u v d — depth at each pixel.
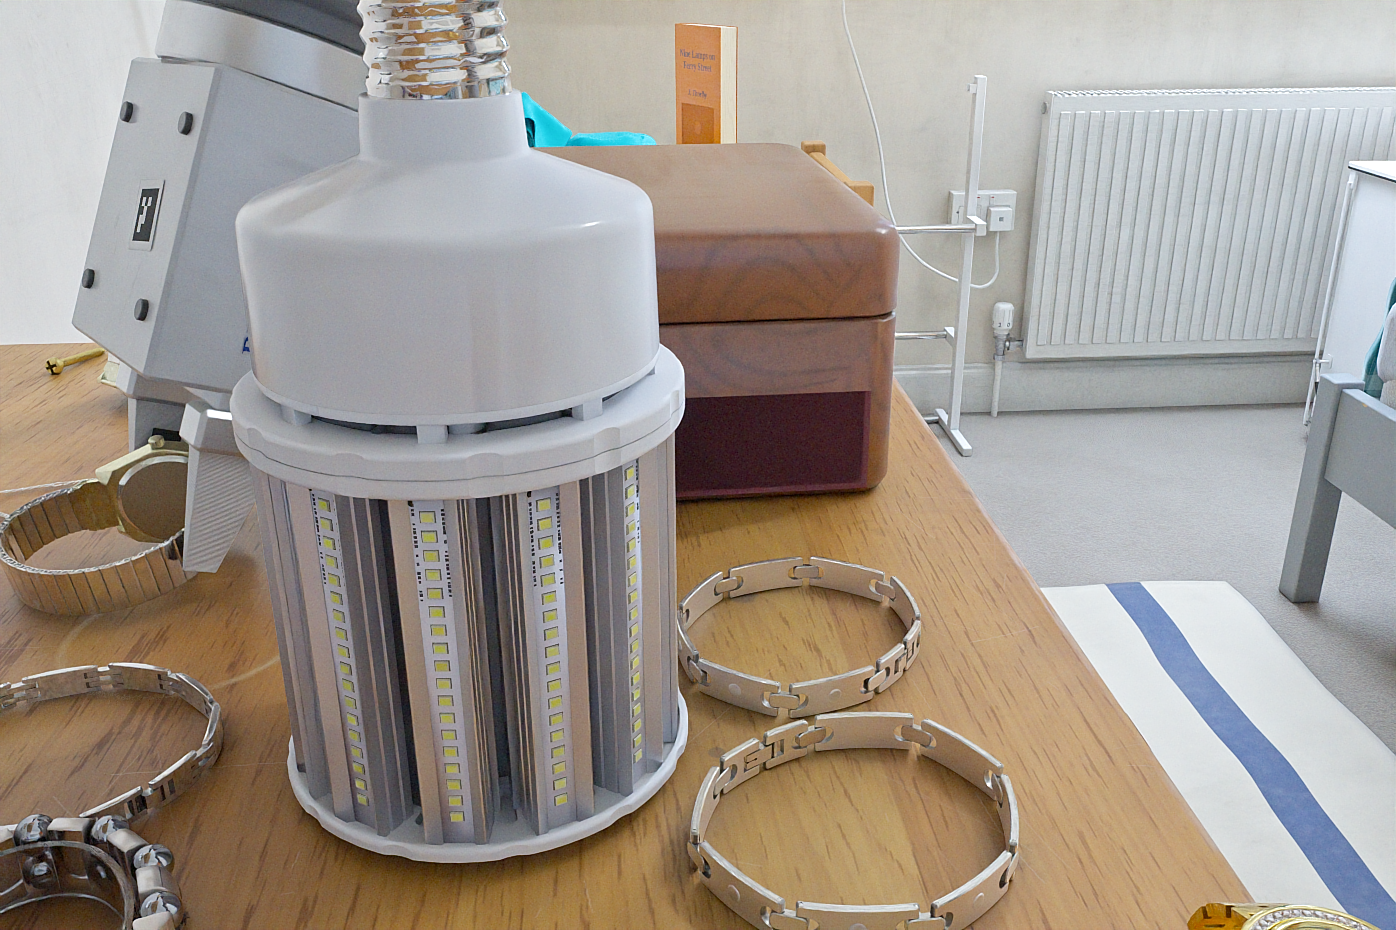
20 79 0.715
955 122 2.753
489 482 0.223
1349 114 2.744
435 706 0.245
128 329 0.341
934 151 2.774
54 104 0.757
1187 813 0.275
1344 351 2.696
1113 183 2.757
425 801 0.251
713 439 0.418
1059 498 2.531
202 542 0.358
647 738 0.276
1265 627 2.030
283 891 0.252
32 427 0.500
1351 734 1.753
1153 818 0.273
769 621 0.353
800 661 0.333
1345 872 1.495
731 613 0.358
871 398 0.419
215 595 0.369
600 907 0.248
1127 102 2.696
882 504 0.428
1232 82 2.767
